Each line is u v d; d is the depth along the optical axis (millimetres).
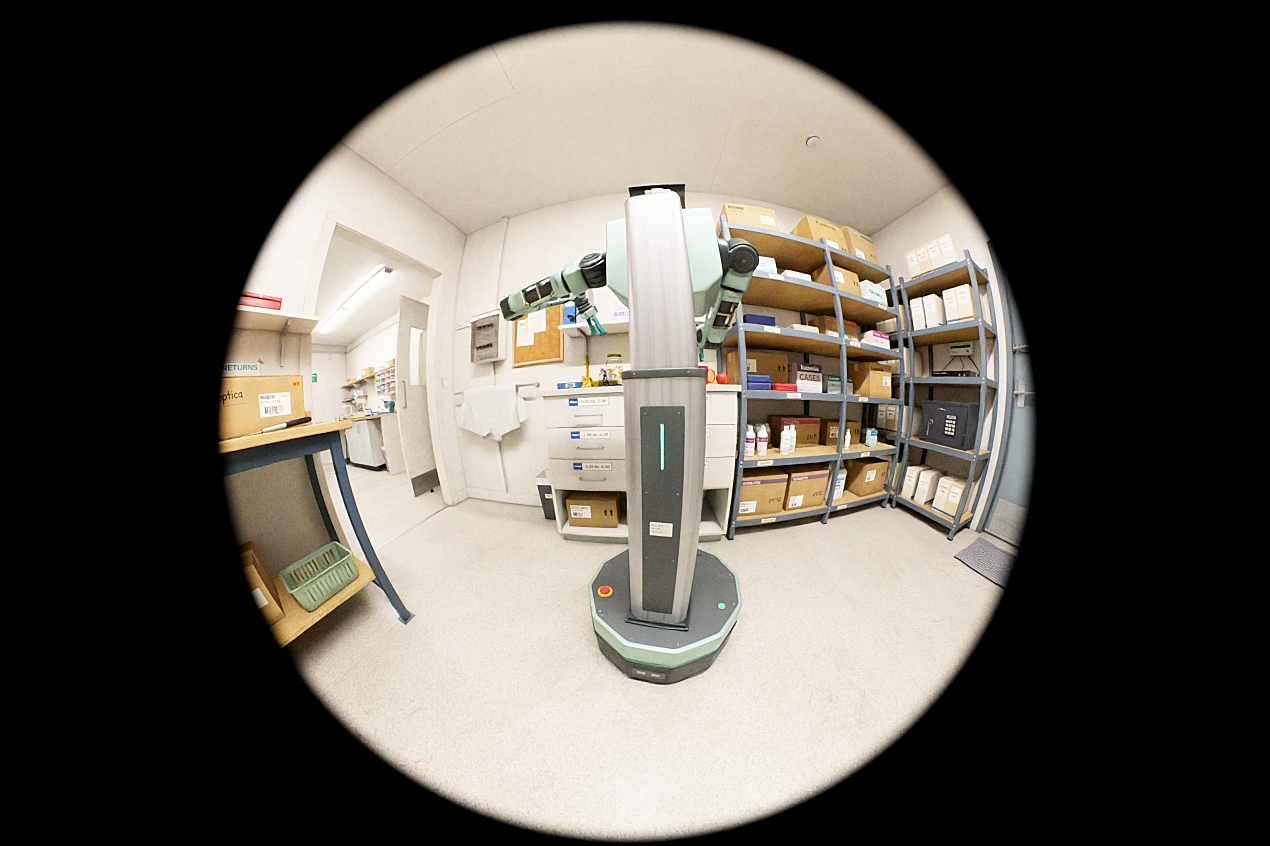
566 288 628
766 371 1271
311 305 382
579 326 1307
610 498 1300
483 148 616
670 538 434
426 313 1732
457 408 1726
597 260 562
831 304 1072
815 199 946
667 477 416
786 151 620
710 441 1084
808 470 1184
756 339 1192
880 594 492
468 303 1563
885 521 942
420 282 1930
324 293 1052
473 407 1574
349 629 307
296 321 290
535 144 708
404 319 1453
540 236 1420
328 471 1951
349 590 355
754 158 770
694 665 430
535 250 1446
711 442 1084
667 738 266
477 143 562
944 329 526
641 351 409
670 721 317
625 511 1509
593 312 920
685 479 409
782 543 1088
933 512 661
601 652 579
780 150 630
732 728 261
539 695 386
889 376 1020
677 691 415
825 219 1115
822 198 902
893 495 1054
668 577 452
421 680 296
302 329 354
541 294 644
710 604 543
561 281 604
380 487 1763
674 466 409
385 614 472
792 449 1199
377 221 571
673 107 496
